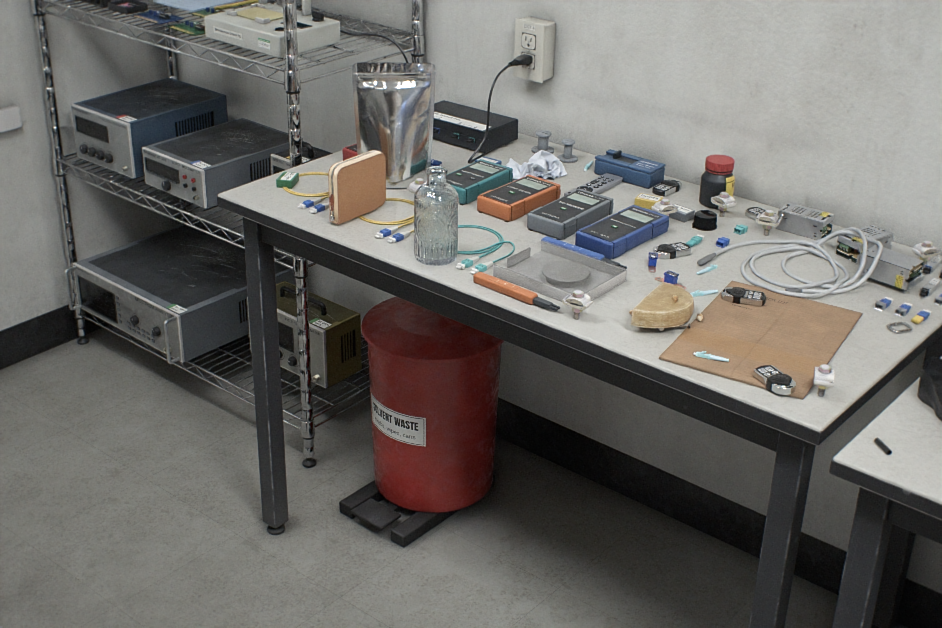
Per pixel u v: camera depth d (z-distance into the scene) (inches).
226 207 91.84
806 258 84.23
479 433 104.64
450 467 104.57
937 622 95.11
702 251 84.88
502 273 80.20
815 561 100.53
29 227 126.18
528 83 103.01
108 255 129.36
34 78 121.46
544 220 86.18
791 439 68.32
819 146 88.31
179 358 120.09
